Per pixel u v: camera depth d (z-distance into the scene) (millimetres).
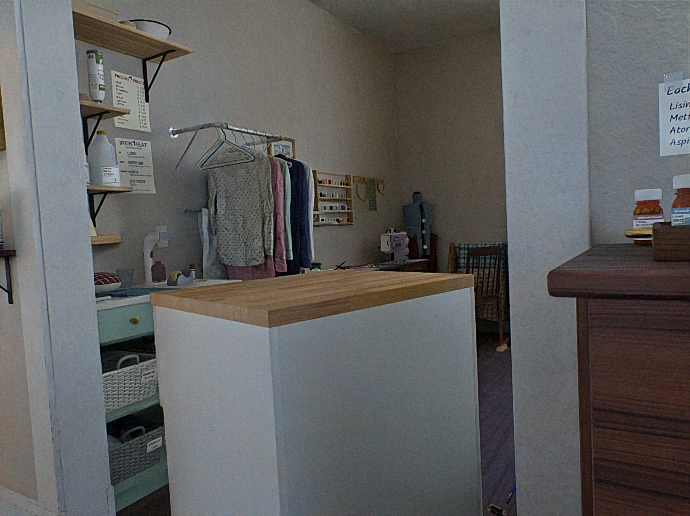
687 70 688
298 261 3026
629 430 387
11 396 1727
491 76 4815
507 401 3054
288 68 3758
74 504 1625
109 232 2503
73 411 1627
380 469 1300
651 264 407
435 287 1448
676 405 370
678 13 688
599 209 756
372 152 4865
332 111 4267
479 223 4983
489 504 1954
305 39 3948
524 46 774
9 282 1665
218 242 2918
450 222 5135
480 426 2702
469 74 4921
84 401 1658
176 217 2856
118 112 2333
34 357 1591
